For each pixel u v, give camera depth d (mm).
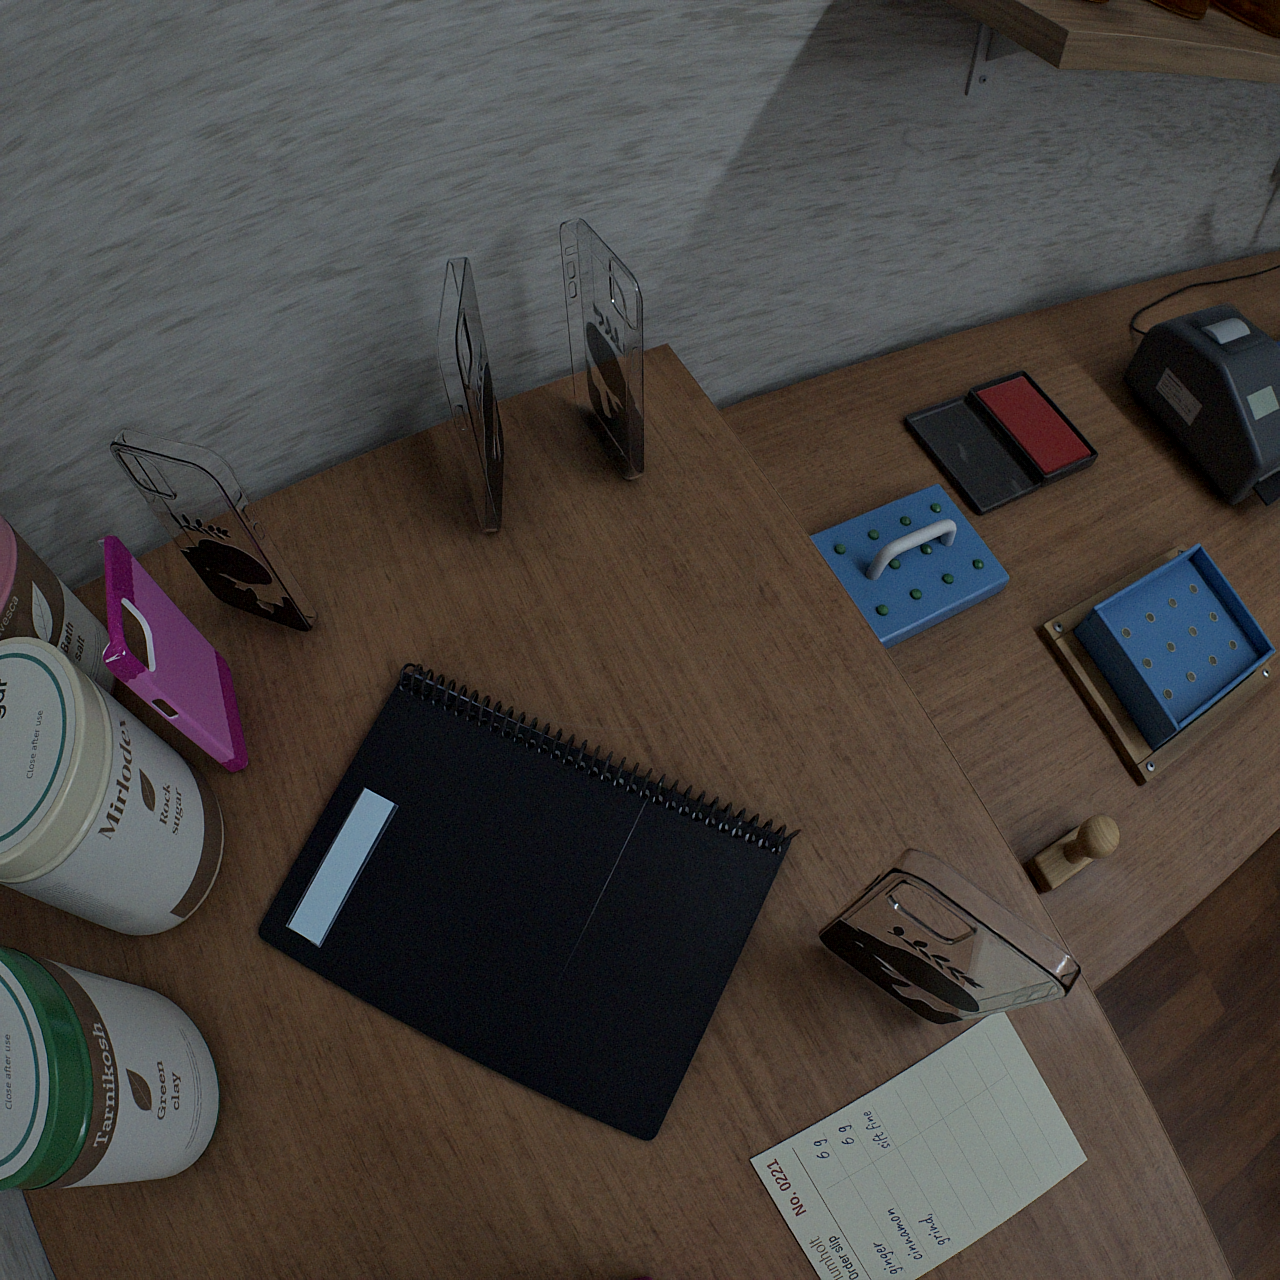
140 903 362
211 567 456
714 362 676
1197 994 1170
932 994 346
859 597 595
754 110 477
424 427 593
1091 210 699
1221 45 344
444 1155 356
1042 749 559
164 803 365
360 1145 357
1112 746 558
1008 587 622
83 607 457
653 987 392
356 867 420
